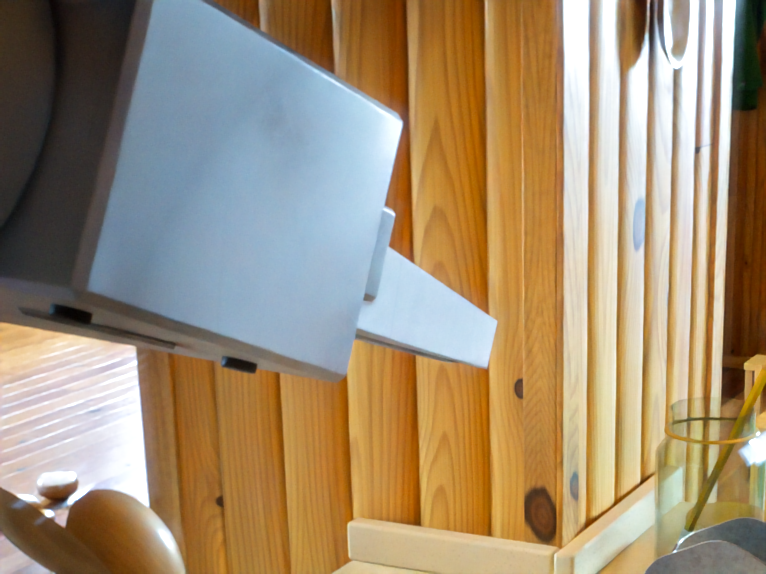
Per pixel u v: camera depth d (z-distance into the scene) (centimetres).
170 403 117.9
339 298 26.8
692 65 124.3
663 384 127.7
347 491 115.9
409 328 34.5
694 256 131.4
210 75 23.2
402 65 104.4
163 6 22.1
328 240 26.3
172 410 118.1
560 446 107.8
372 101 26.8
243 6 106.8
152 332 24.7
